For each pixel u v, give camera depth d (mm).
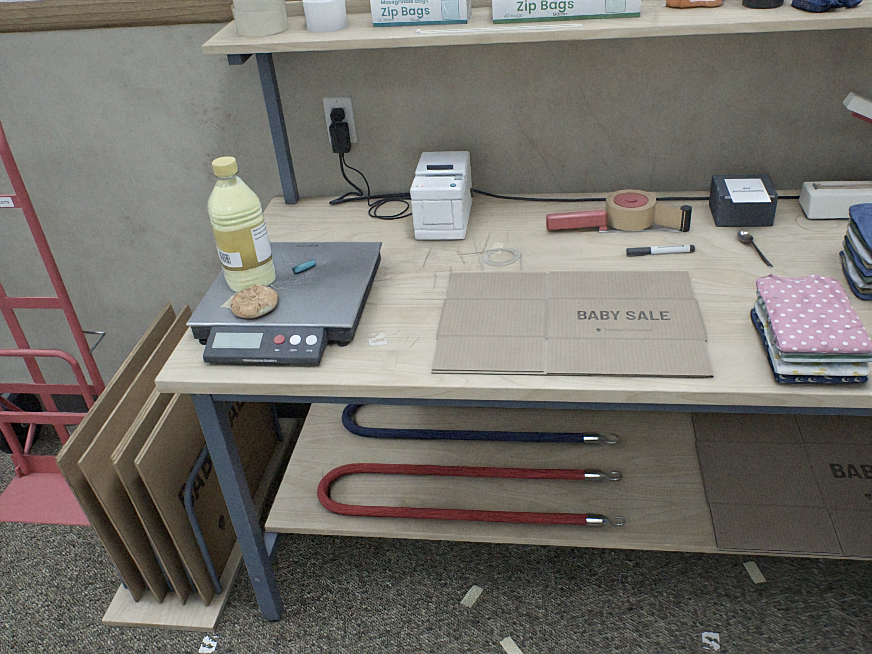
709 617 1837
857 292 1504
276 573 2031
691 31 1508
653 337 1439
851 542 1725
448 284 1652
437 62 1834
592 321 1493
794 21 1476
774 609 1841
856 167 1855
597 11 1568
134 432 1763
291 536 2127
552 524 1836
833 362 1278
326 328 1487
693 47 1748
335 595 1963
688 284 1570
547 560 2001
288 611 1936
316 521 1897
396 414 2191
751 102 1800
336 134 1885
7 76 1984
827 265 1603
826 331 1288
